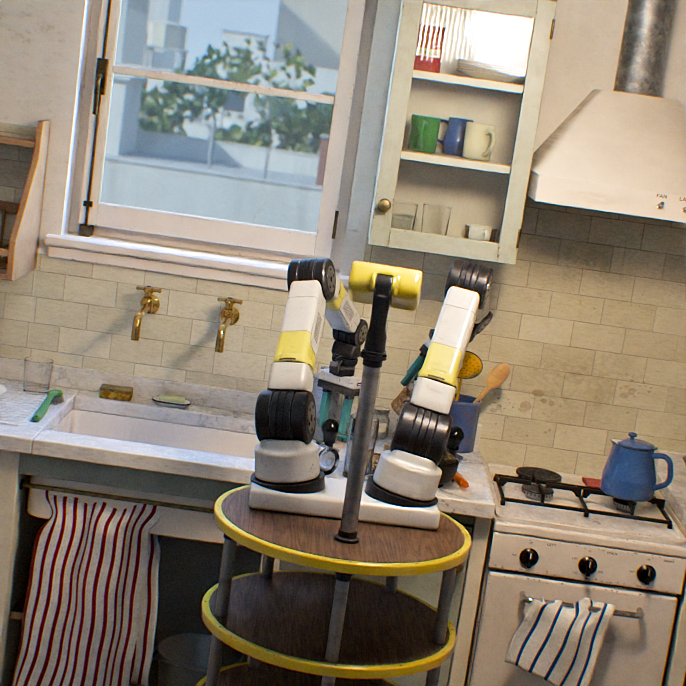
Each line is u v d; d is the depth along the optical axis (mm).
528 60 3754
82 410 4154
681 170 3729
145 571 3789
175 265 4163
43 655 3790
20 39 4073
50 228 4166
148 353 4222
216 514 3195
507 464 4263
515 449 4254
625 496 3859
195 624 4372
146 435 4162
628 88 3918
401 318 4191
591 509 3821
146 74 4149
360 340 3833
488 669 3763
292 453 3256
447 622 3241
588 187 3681
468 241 3840
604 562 3706
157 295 4191
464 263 3472
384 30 4051
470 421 4101
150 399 4226
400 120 3786
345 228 4251
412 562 3055
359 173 4123
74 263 4179
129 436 4163
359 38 4115
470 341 3842
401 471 3279
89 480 3696
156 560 3824
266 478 3275
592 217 4129
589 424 4237
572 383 4216
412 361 4213
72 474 3694
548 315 4182
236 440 4160
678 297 4166
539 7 3729
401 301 3063
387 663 3089
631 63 3908
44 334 4217
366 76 4172
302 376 3306
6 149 4124
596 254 4148
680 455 4230
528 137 3788
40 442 3639
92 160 4179
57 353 4227
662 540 3703
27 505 3873
